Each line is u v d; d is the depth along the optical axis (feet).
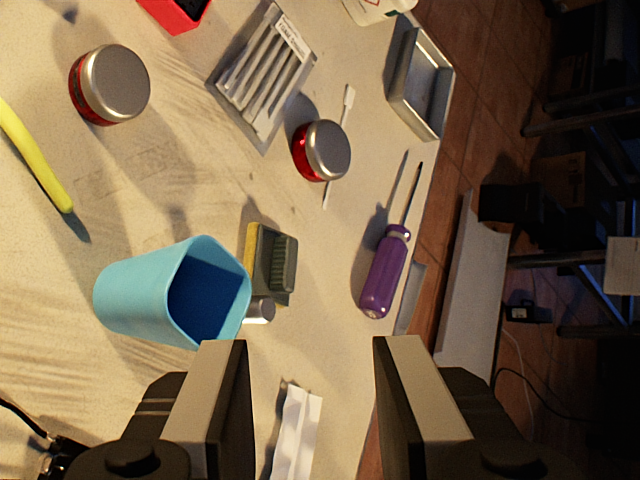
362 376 2.137
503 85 9.519
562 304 9.088
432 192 7.633
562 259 7.671
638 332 8.049
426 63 2.854
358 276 2.245
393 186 2.501
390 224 2.364
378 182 2.446
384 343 0.321
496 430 0.253
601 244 8.368
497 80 9.431
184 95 1.943
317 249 2.146
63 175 1.628
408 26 2.858
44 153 1.609
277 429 1.859
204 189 1.904
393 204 2.473
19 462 1.391
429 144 2.737
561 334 8.703
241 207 1.979
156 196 1.790
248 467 0.315
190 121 1.933
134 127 1.800
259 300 1.649
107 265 1.644
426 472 0.223
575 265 7.626
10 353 1.438
